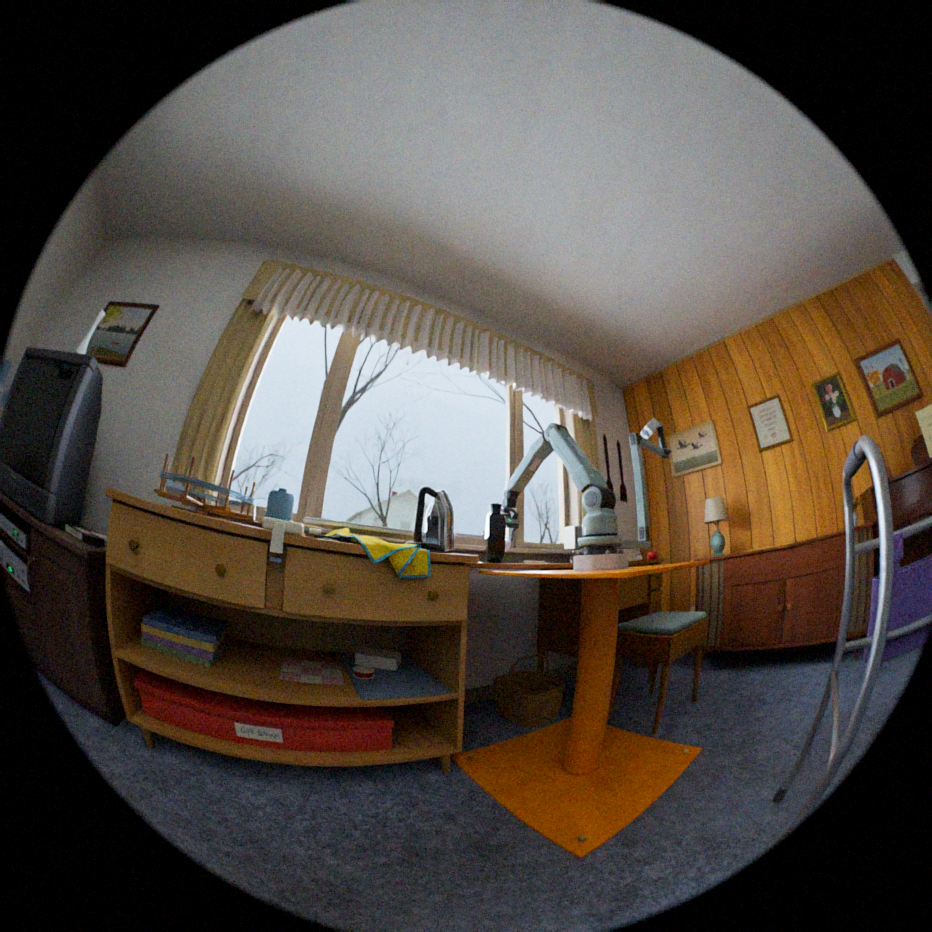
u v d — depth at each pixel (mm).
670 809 295
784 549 999
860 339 661
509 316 2036
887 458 540
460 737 696
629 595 1292
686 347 2048
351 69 334
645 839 215
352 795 450
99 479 600
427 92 543
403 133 758
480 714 1132
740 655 1237
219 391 1014
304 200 1033
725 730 566
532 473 1270
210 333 1036
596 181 961
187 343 958
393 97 548
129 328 728
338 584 663
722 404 1825
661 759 550
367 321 1420
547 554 1734
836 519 900
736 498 1642
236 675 522
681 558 1946
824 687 390
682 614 1091
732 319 1598
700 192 803
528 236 1376
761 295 1270
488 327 1994
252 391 1206
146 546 411
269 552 609
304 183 927
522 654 1504
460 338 1670
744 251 1022
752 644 991
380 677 804
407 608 734
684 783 384
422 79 467
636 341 2114
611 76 344
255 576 561
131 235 608
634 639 1008
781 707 491
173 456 870
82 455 402
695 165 659
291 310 1204
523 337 2161
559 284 1702
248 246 1190
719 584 1311
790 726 343
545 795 503
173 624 486
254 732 451
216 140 414
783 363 1333
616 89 410
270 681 570
